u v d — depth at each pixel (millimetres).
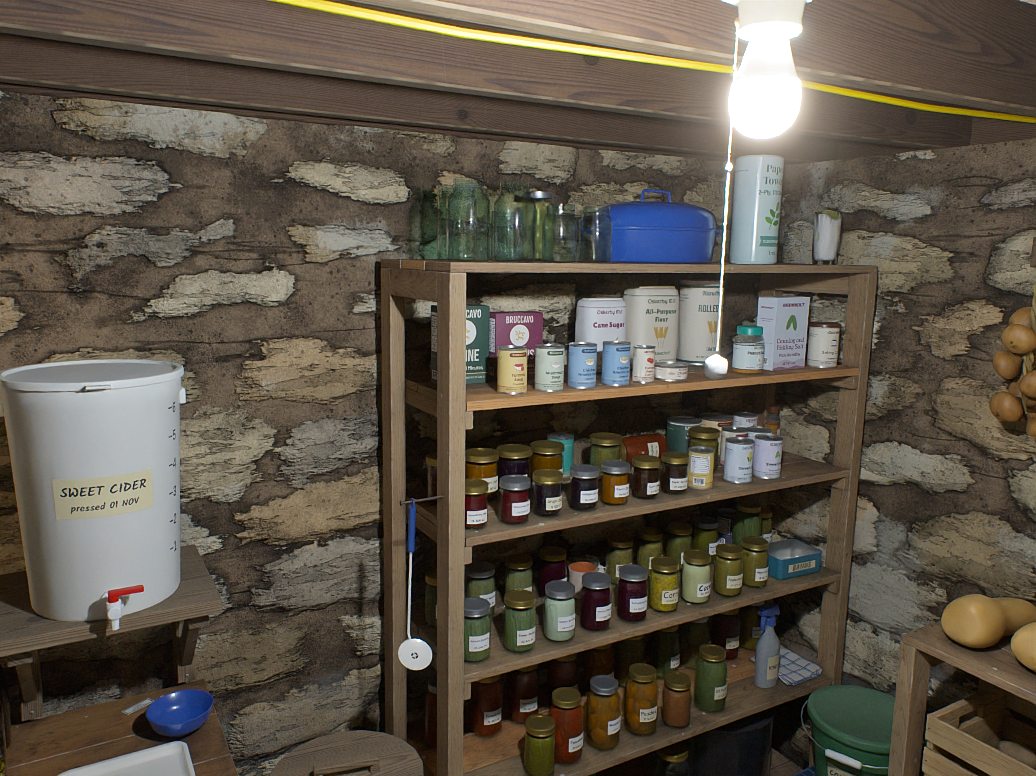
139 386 1461
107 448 1443
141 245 1729
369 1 962
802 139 2469
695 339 2295
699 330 2287
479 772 1995
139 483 1492
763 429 2420
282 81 1692
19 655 1461
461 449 1694
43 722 1719
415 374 2043
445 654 1773
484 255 2144
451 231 2102
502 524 1828
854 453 2348
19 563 1717
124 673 1869
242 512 1928
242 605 1986
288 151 1868
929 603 2266
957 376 2155
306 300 1940
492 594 2058
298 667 2080
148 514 1518
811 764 2563
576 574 2176
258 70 1666
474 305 1902
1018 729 1970
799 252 2558
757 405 2650
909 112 2054
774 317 2199
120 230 1708
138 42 1185
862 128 1977
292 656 2059
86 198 1671
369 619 2142
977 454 2131
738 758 2376
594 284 2358
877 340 2352
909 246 2235
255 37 1261
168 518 1568
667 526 2634
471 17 1019
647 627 2046
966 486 2160
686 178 2468
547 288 2258
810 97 1874
